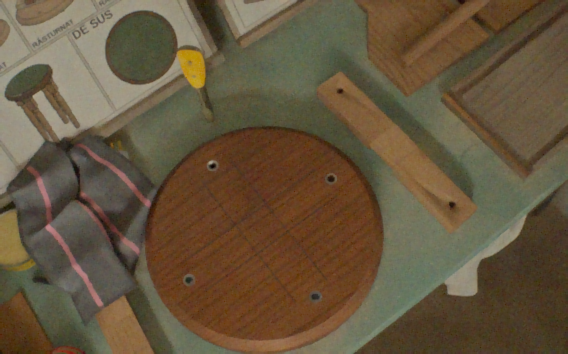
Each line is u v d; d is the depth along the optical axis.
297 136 0.870
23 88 0.834
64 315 0.821
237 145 0.870
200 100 0.857
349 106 0.893
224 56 0.964
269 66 0.953
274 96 0.932
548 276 1.609
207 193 0.845
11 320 0.817
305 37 0.970
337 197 0.832
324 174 0.846
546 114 0.878
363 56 0.951
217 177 0.853
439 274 0.815
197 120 0.923
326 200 0.831
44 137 0.874
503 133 0.870
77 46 0.847
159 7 0.879
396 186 0.866
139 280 0.834
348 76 0.938
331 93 0.903
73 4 0.823
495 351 1.544
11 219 0.855
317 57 0.954
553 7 0.970
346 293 0.782
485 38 0.938
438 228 0.839
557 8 0.949
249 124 0.916
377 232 0.814
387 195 0.862
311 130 0.907
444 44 0.937
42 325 0.817
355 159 0.885
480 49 0.945
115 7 0.851
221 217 0.830
